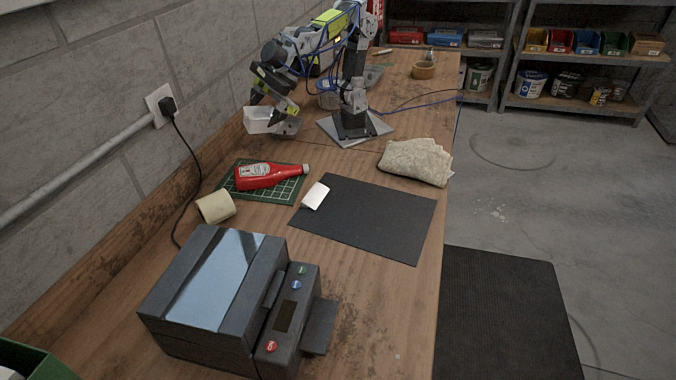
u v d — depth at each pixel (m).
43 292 0.647
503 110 2.958
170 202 0.900
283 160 1.084
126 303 0.718
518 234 1.950
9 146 0.557
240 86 1.166
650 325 1.519
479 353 1.458
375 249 0.791
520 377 1.379
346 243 0.809
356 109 1.134
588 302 1.616
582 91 2.963
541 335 1.503
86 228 0.710
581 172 2.338
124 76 0.737
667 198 2.111
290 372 0.539
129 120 0.767
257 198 0.946
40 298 0.633
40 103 0.590
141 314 0.529
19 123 0.565
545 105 2.828
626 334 1.494
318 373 0.594
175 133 0.911
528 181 2.293
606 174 2.310
